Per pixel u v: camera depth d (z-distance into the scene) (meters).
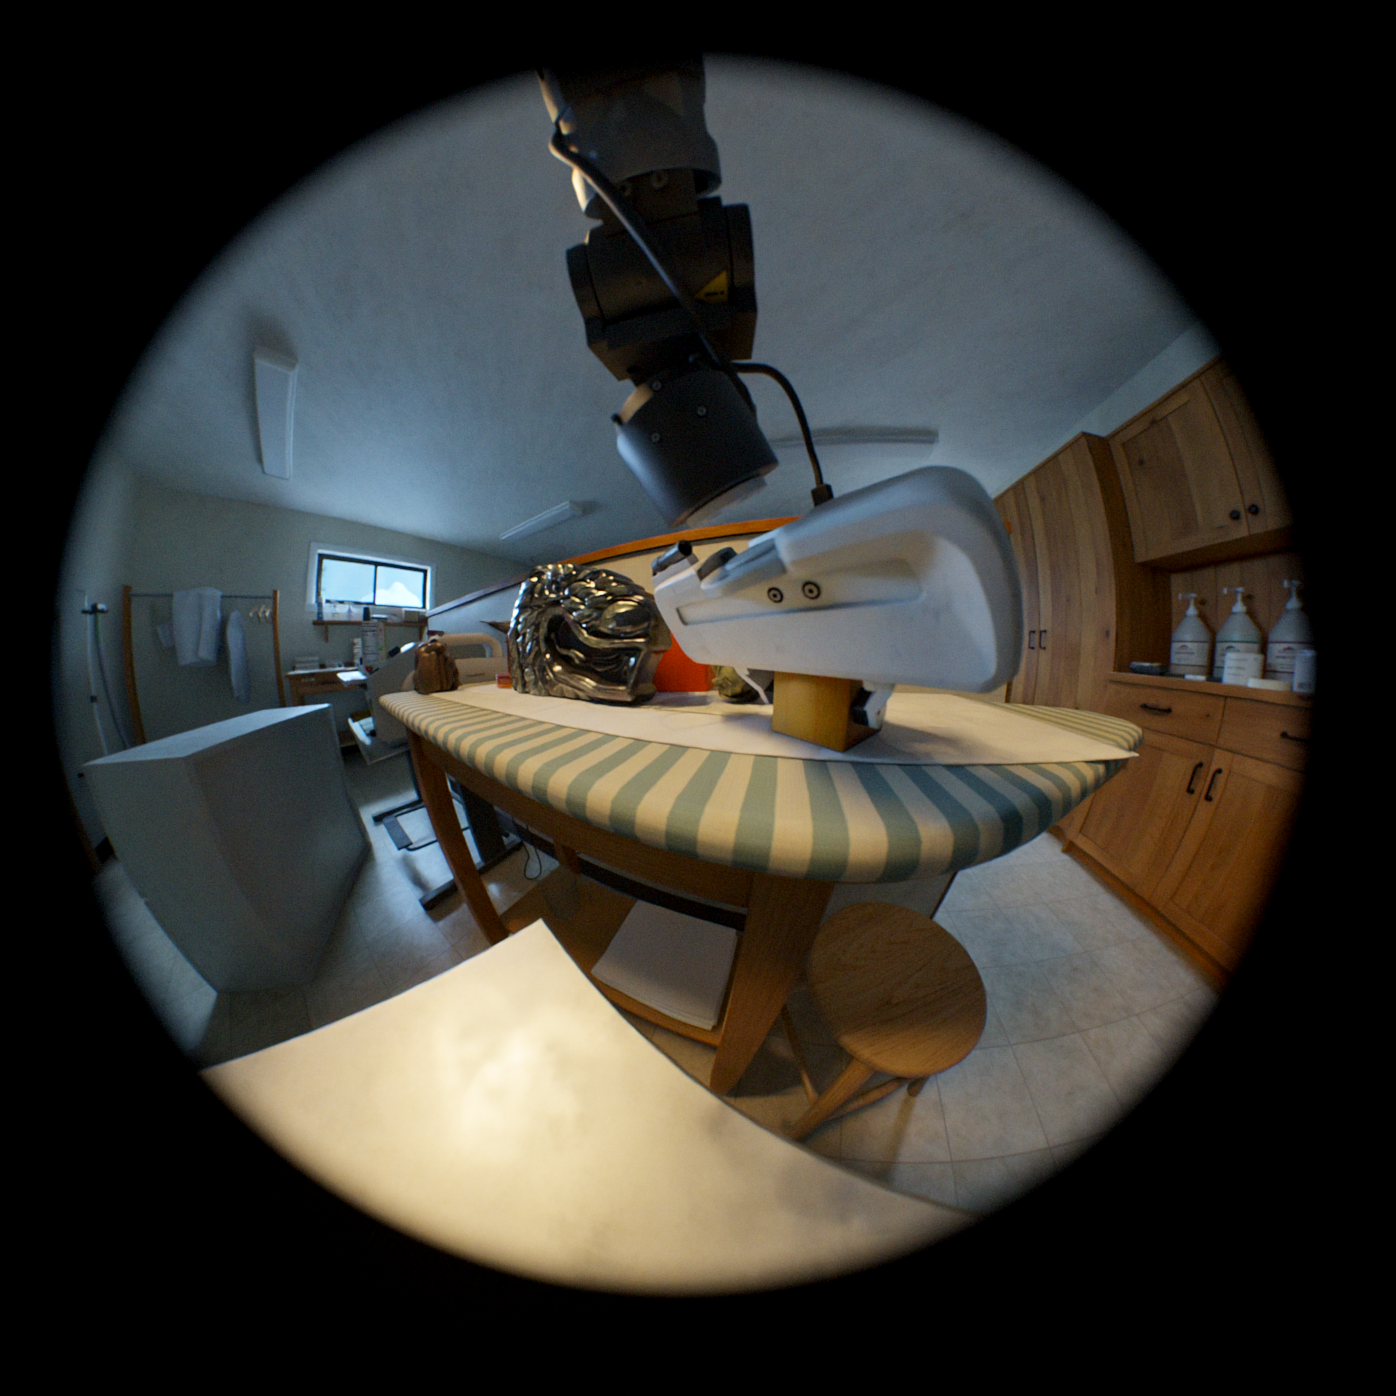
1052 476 0.502
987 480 1.118
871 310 0.418
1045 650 0.745
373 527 1.568
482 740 0.159
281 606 0.936
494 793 0.229
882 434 1.078
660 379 0.061
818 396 0.928
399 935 0.406
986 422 0.696
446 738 0.172
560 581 0.285
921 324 0.393
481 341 0.521
